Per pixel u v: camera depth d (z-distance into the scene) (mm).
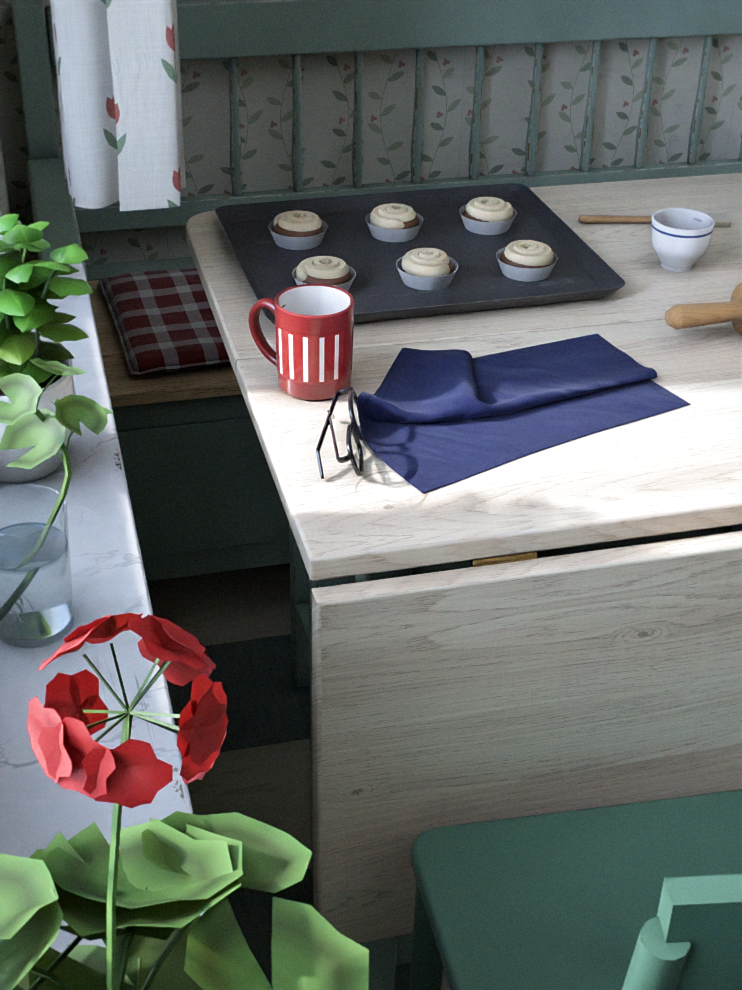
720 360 1517
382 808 1327
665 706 1351
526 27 2356
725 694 1363
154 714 415
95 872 493
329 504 1258
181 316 2178
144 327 2145
